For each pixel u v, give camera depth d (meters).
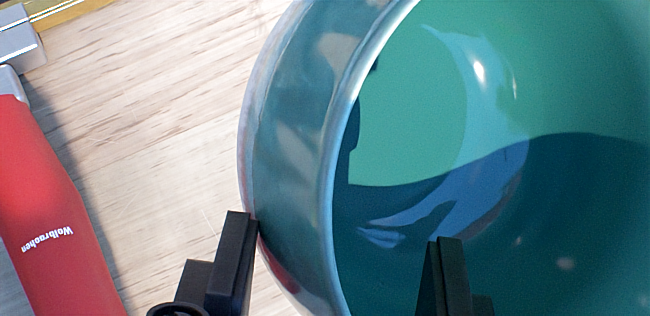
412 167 0.310
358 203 0.304
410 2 0.215
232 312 0.216
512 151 0.316
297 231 0.227
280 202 0.233
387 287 0.301
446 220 0.314
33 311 0.421
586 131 0.304
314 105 0.222
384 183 0.307
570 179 0.308
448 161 0.314
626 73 0.287
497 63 0.310
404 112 0.305
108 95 0.478
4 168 0.433
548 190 0.311
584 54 0.296
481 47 0.308
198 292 0.229
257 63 0.258
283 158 0.230
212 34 0.487
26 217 0.422
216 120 0.476
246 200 0.255
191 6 0.490
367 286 0.298
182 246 0.461
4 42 0.462
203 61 0.483
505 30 0.304
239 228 0.240
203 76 0.481
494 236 0.313
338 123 0.214
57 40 0.483
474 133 0.315
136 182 0.468
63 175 0.440
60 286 0.412
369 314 0.287
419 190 0.312
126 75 0.480
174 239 0.462
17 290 0.454
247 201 0.254
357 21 0.223
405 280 0.305
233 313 0.216
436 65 0.306
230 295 0.214
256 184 0.245
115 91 0.478
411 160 0.309
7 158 0.435
